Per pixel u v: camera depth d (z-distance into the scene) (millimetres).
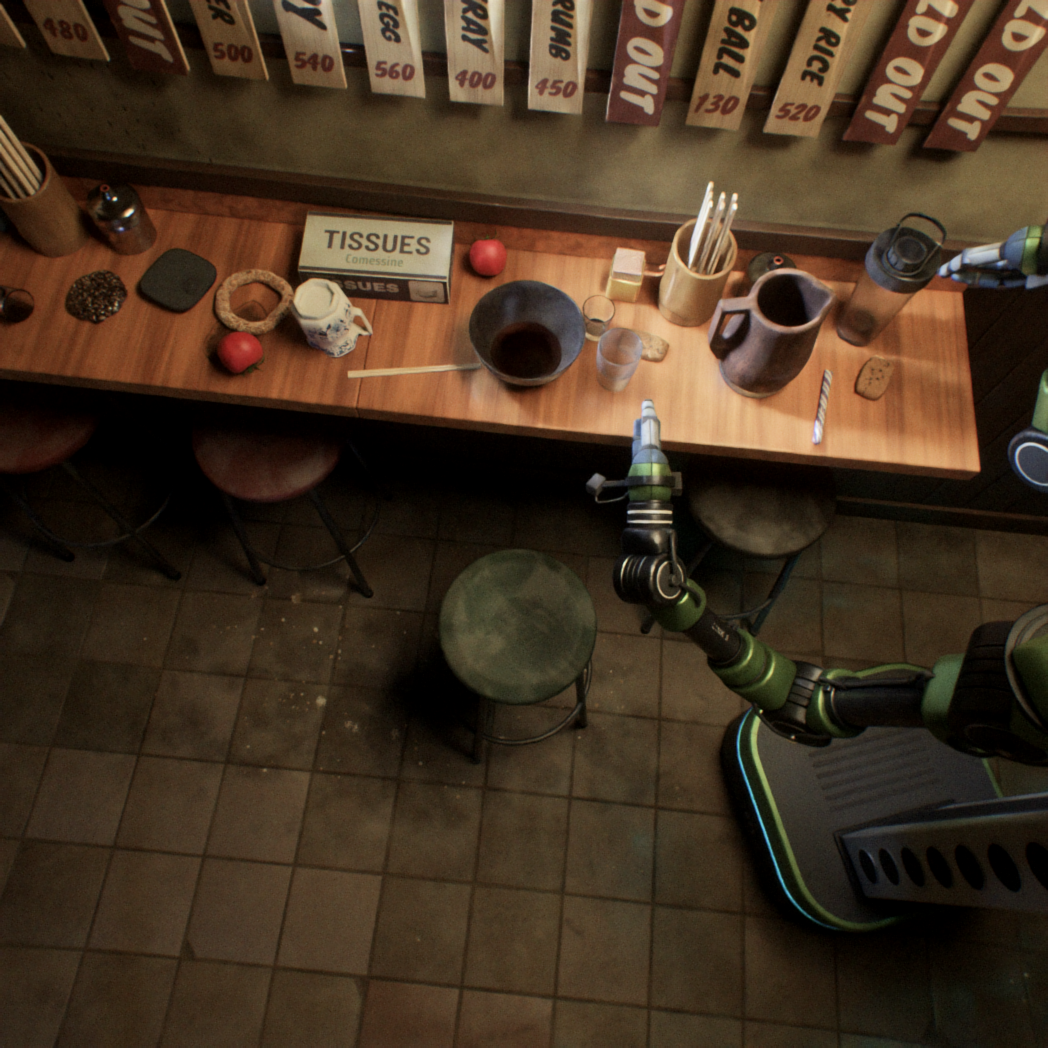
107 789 1952
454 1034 1798
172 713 2019
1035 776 2033
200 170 1328
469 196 1328
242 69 1128
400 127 1229
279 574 2154
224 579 2144
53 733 1995
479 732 1750
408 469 2269
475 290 1385
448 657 1494
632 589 1099
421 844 1930
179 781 1963
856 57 1061
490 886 1904
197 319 1345
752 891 1918
